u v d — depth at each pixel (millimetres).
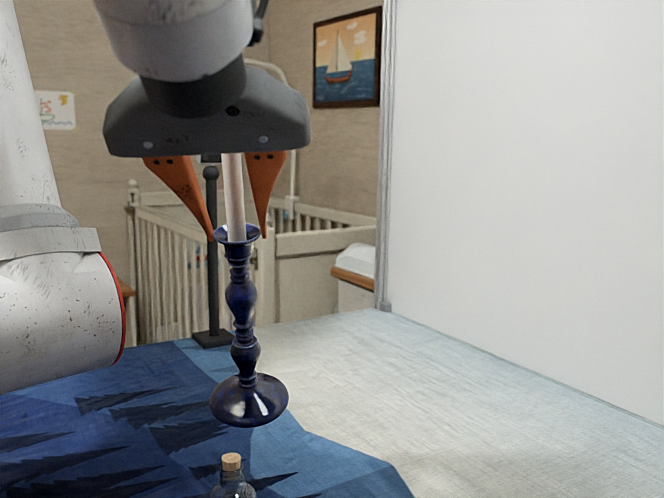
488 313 1003
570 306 862
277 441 706
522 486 621
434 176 1090
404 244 1183
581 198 831
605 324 815
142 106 358
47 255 504
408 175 1153
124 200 2568
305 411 784
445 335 1094
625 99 762
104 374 889
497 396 839
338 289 1698
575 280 851
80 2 2339
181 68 305
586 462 668
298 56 2597
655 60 723
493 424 756
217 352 989
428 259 1124
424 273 1138
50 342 492
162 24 282
